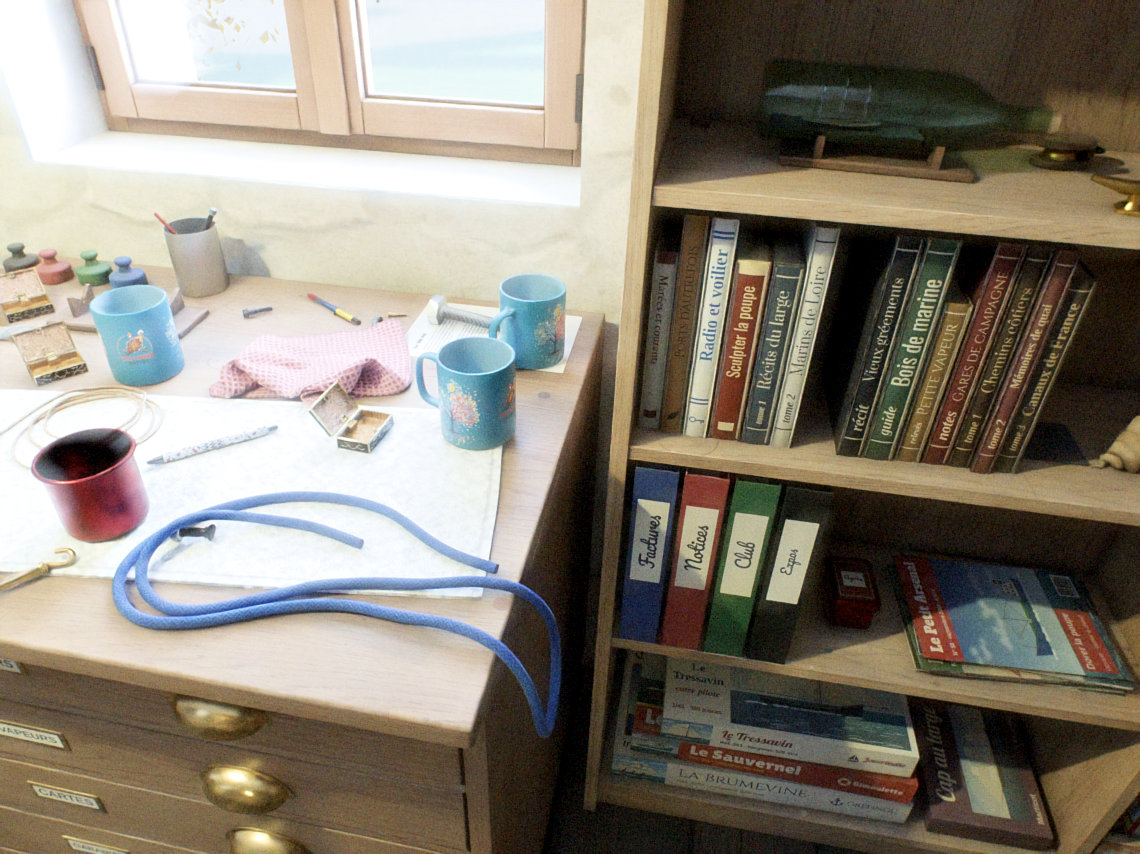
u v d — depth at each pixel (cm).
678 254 86.6
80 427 91.2
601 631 115.7
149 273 127.6
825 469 93.8
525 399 99.3
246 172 123.9
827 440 98.7
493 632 68.5
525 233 116.9
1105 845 124.8
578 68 119.1
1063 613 118.9
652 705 136.3
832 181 81.3
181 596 70.9
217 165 126.6
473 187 120.3
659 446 96.8
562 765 151.0
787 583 104.5
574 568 122.2
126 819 89.2
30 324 112.5
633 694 145.3
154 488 82.5
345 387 96.5
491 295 124.4
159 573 72.5
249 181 120.7
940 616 117.9
